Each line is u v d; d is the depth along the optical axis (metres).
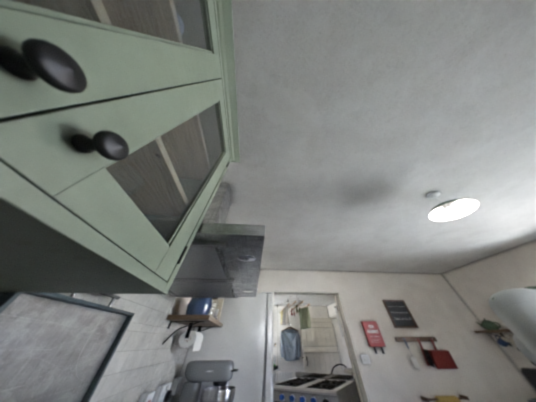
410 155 1.042
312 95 0.785
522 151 1.026
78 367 0.460
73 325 0.442
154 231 0.275
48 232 0.145
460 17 0.599
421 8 0.582
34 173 0.126
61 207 0.144
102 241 0.184
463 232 1.788
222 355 1.387
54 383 0.404
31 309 0.356
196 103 0.381
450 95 0.789
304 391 2.119
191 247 0.508
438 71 0.718
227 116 0.655
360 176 1.172
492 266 2.259
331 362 4.188
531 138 0.960
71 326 0.437
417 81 0.746
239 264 0.655
